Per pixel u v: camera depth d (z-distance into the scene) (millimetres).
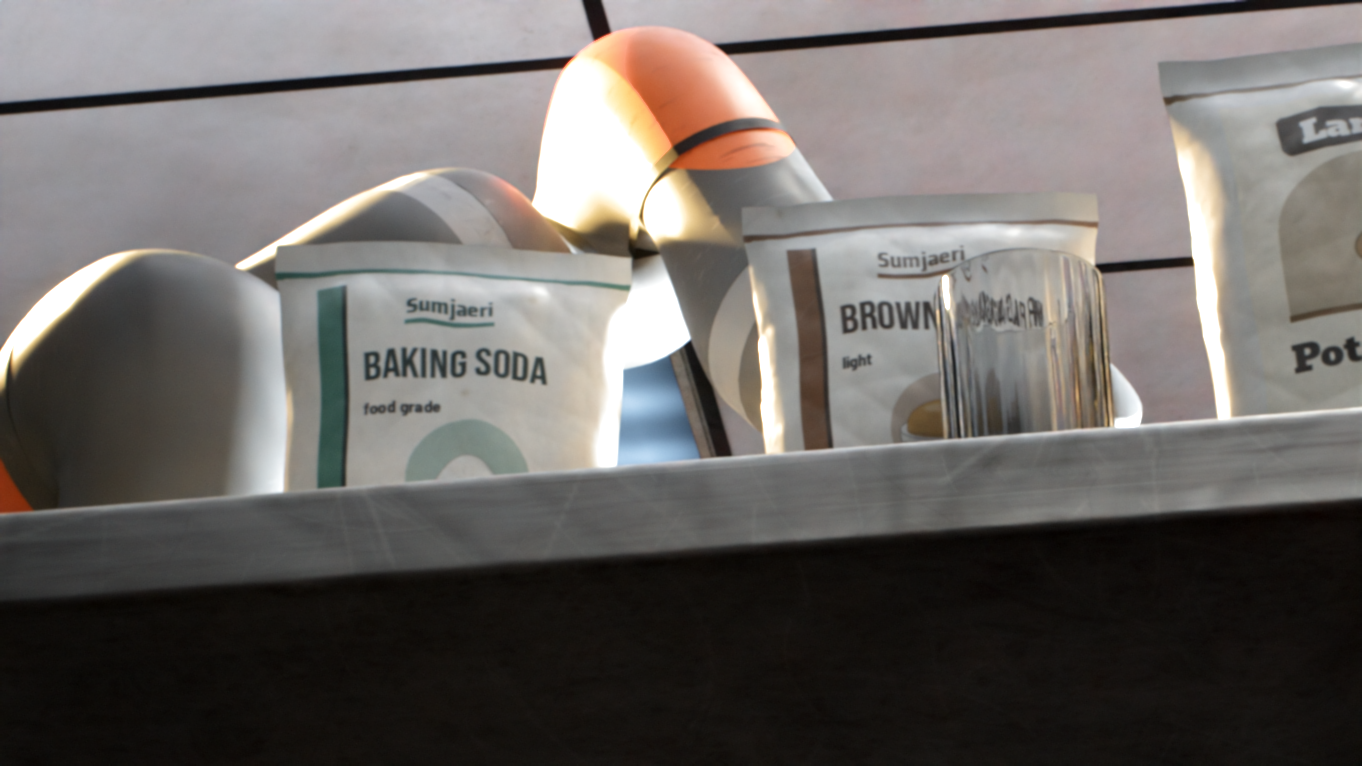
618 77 2000
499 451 1289
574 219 2044
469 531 1104
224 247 4402
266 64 4014
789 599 1197
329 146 4191
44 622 1180
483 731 1296
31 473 1743
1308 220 1282
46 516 1117
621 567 1100
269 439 1708
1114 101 4194
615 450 1331
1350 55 1349
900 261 1312
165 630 1192
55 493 1740
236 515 1112
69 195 4263
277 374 1723
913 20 4004
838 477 1103
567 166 2034
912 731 1320
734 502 1102
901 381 1274
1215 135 1324
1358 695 1311
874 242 1319
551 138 2049
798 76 4103
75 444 1690
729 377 1939
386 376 1302
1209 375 4889
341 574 1100
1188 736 1342
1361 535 1173
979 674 1271
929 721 1312
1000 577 1189
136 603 1105
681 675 1255
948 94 4159
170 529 1111
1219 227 1300
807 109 4173
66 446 1697
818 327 1297
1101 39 4064
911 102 4171
